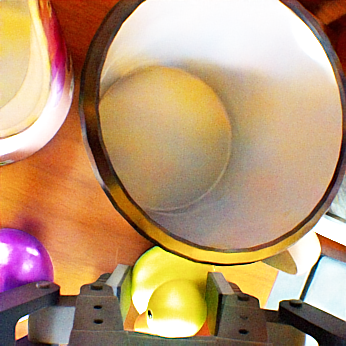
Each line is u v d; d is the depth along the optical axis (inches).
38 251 4.86
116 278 4.83
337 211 8.49
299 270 4.27
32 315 3.67
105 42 2.81
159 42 5.04
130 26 3.59
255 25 4.19
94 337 2.17
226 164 6.85
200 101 6.68
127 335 2.27
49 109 4.55
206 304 5.56
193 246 3.11
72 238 6.05
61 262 5.99
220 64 5.69
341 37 7.84
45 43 2.58
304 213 3.78
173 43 5.22
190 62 6.07
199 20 4.39
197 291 5.11
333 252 35.25
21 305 3.21
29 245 4.77
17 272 4.33
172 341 2.85
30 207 5.80
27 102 2.72
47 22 3.27
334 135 3.96
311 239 4.13
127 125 6.23
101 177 2.83
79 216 6.09
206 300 5.62
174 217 5.62
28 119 2.56
